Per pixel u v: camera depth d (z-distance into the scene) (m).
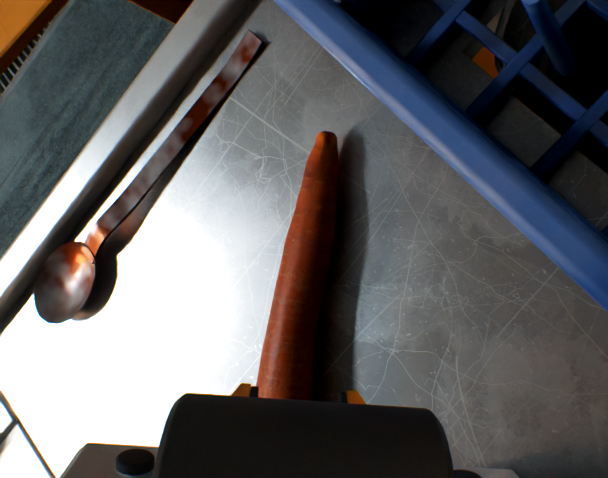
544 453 0.278
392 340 0.307
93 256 0.373
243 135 0.347
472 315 0.293
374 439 0.094
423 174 0.305
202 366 0.350
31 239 0.389
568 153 0.272
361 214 0.317
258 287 0.338
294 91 0.335
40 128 1.614
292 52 0.337
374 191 0.315
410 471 0.090
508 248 0.288
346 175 0.321
